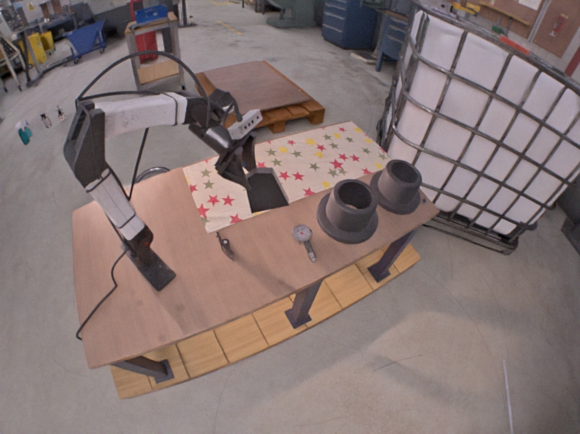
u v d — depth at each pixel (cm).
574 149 74.8
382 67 322.3
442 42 79.7
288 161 94.1
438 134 110.3
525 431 72.5
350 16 306.5
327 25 348.3
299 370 105.3
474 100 89.3
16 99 291.0
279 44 349.9
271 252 72.4
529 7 131.2
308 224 78.5
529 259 142.2
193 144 191.9
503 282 131.4
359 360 108.2
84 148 33.9
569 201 169.8
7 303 101.9
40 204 151.0
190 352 97.6
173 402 91.3
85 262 65.6
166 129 204.0
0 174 171.1
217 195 83.3
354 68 305.1
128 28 173.7
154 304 61.0
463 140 106.1
